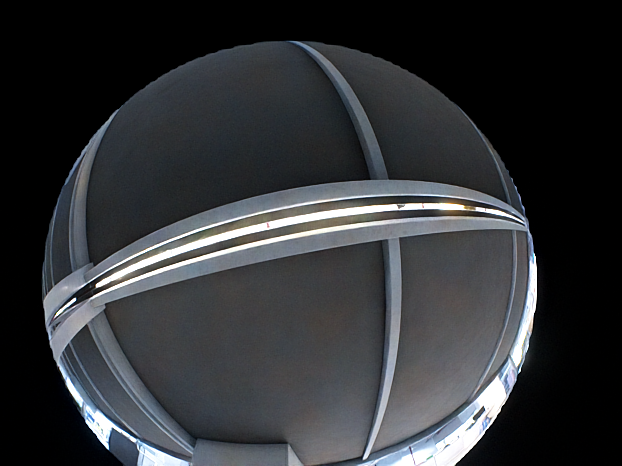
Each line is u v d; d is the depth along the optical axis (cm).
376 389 48.1
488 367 52.7
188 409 51.7
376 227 28.6
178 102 22.8
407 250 35.7
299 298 38.6
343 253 35.9
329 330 41.0
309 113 26.8
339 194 27.0
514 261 33.9
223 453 53.1
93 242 33.0
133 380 44.3
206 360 43.6
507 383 213.1
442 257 36.0
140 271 36.3
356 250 35.8
